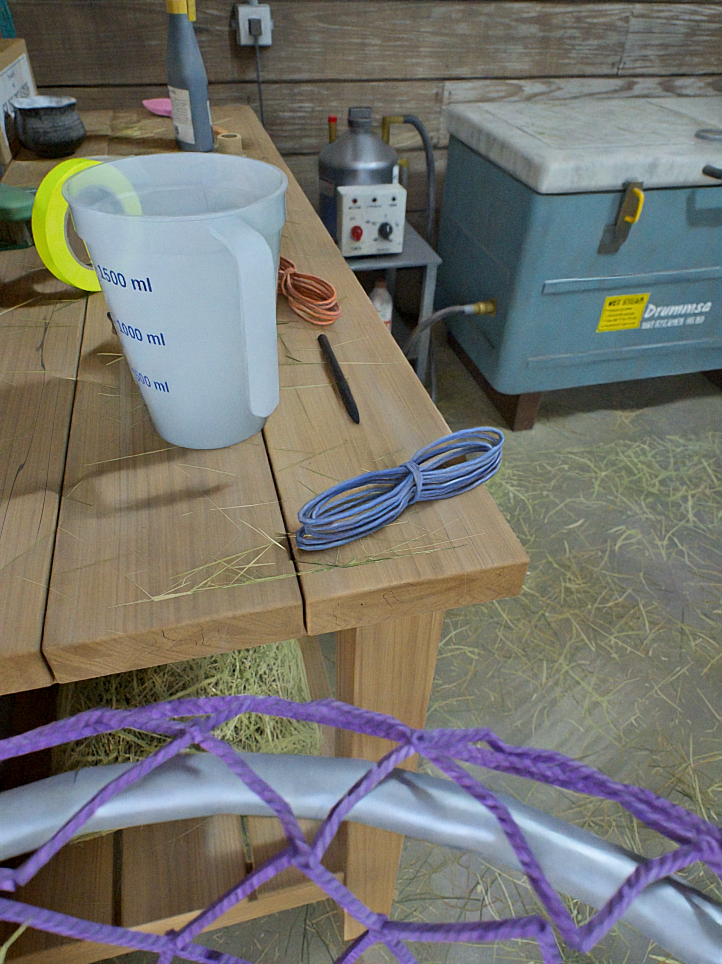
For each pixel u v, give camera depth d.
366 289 2.416
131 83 1.833
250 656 0.968
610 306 1.725
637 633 1.412
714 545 1.626
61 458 0.469
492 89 2.078
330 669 1.329
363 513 0.395
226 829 0.846
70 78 1.790
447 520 0.427
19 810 0.216
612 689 1.308
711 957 0.191
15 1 1.660
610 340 1.800
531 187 1.505
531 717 1.258
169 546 0.404
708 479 1.820
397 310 2.504
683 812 0.213
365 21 1.875
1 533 0.409
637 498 1.751
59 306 0.652
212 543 0.407
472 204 1.821
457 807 0.220
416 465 0.424
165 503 0.434
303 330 0.625
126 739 0.866
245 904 0.804
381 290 2.003
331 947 0.965
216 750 0.219
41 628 0.359
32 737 0.228
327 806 0.224
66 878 0.798
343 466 0.468
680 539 1.640
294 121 1.997
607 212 1.547
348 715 0.238
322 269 0.738
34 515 0.422
